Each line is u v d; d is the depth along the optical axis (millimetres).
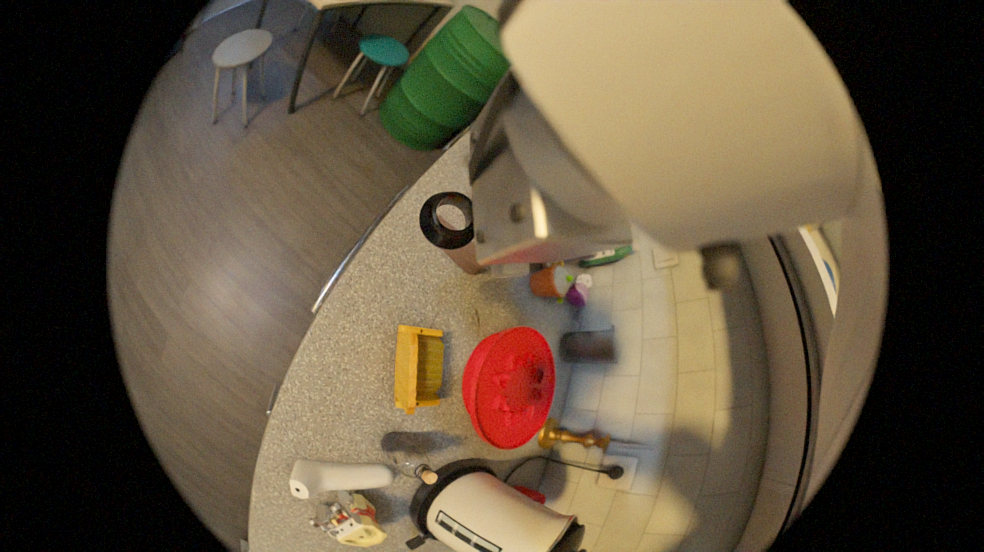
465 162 448
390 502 194
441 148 1617
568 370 601
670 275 580
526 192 66
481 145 84
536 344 505
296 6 529
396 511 192
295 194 833
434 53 843
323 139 950
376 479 183
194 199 380
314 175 914
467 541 150
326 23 822
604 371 551
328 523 101
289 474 119
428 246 352
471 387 351
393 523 178
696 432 291
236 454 306
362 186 1126
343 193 1038
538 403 474
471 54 803
